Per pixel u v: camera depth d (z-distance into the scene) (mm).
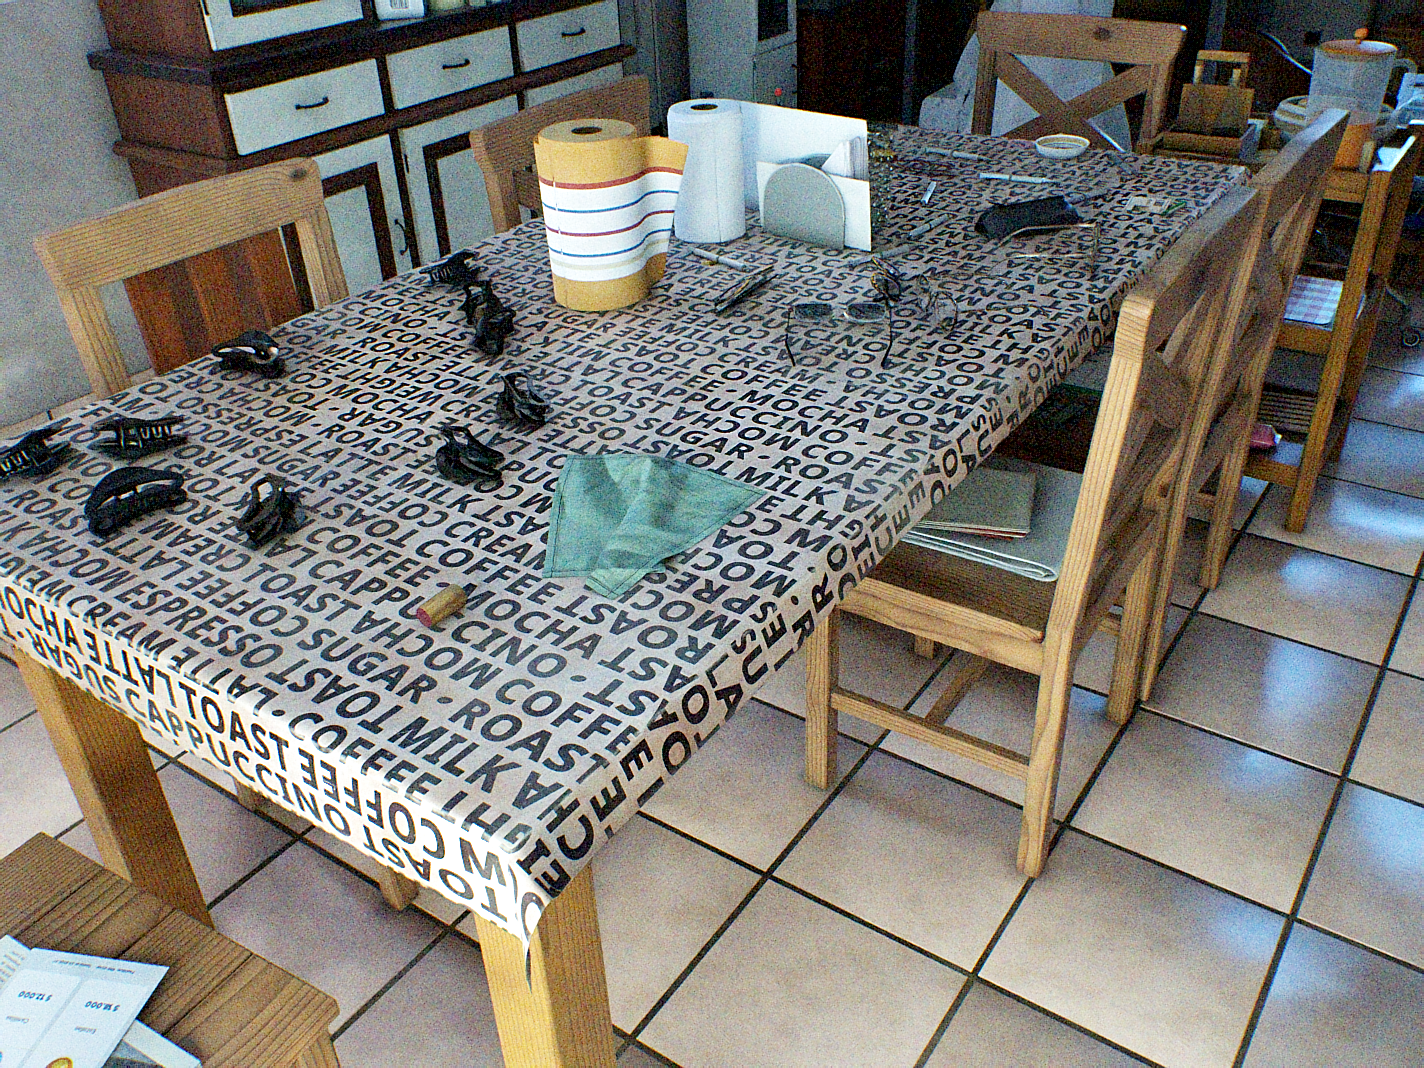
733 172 1936
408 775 947
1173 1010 1635
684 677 1036
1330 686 2180
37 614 1206
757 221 2063
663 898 1831
